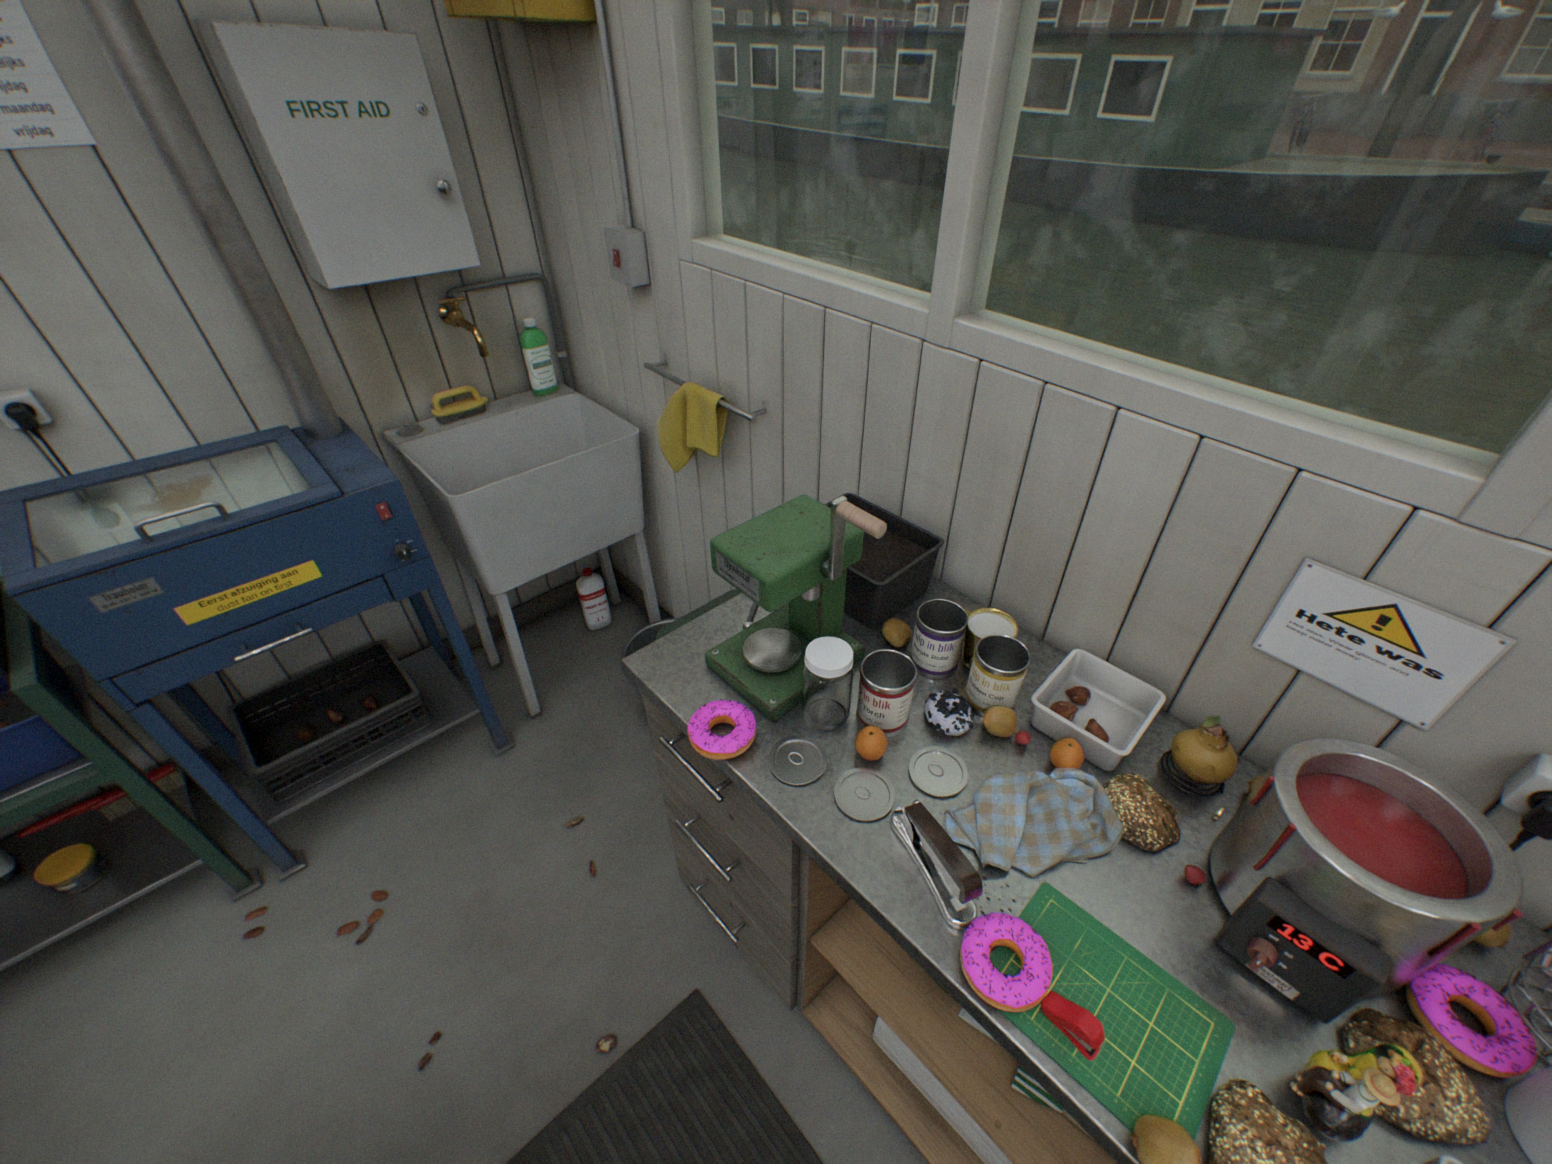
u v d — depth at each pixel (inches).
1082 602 44.98
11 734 51.70
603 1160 52.86
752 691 42.67
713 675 45.23
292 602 57.97
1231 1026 29.62
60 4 48.27
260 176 59.09
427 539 84.44
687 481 77.15
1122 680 43.27
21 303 53.51
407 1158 53.04
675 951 65.20
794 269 51.30
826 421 55.66
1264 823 30.70
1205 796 38.84
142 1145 53.63
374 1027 59.71
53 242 53.12
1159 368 37.20
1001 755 40.74
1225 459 34.65
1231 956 32.00
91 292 55.60
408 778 79.41
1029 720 42.92
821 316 50.89
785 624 47.58
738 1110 55.45
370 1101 55.72
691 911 68.25
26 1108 55.28
